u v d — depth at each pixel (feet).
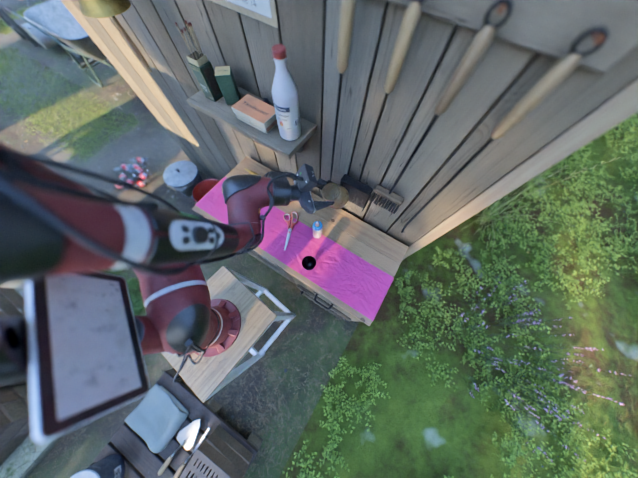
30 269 0.579
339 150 2.377
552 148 1.311
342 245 3.097
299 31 1.576
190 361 2.386
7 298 4.522
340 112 1.957
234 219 1.642
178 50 2.520
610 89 1.004
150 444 3.610
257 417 4.306
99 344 1.090
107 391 1.015
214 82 2.191
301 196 1.978
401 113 1.650
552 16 0.899
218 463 3.199
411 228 2.828
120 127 7.306
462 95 1.341
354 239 3.144
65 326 0.987
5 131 7.021
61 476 3.849
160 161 6.800
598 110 1.081
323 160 2.690
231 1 1.663
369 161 2.258
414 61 1.336
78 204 0.684
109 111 7.568
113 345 1.157
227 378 2.788
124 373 1.137
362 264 2.991
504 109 1.282
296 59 1.772
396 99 1.585
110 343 1.147
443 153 1.724
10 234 0.524
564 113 1.154
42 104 7.539
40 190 0.632
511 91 1.200
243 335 2.514
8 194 0.529
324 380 4.608
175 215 1.028
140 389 1.175
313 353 4.808
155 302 1.463
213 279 2.761
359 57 1.493
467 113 1.405
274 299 4.825
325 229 3.190
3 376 0.766
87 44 6.147
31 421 0.758
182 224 1.024
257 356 4.230
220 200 3.311
